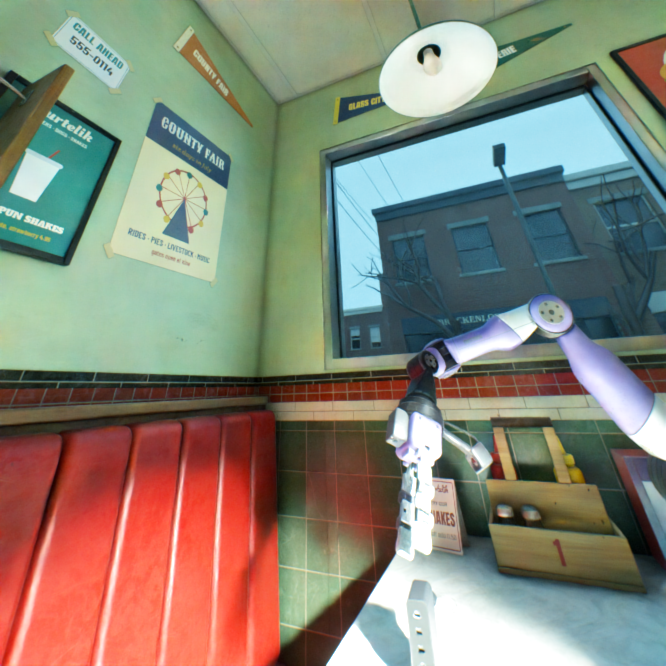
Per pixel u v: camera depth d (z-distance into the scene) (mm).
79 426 676
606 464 795
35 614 498
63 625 521
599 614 532
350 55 1850
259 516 944
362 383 1114
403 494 419
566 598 574
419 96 1072
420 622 421
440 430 445
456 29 874
